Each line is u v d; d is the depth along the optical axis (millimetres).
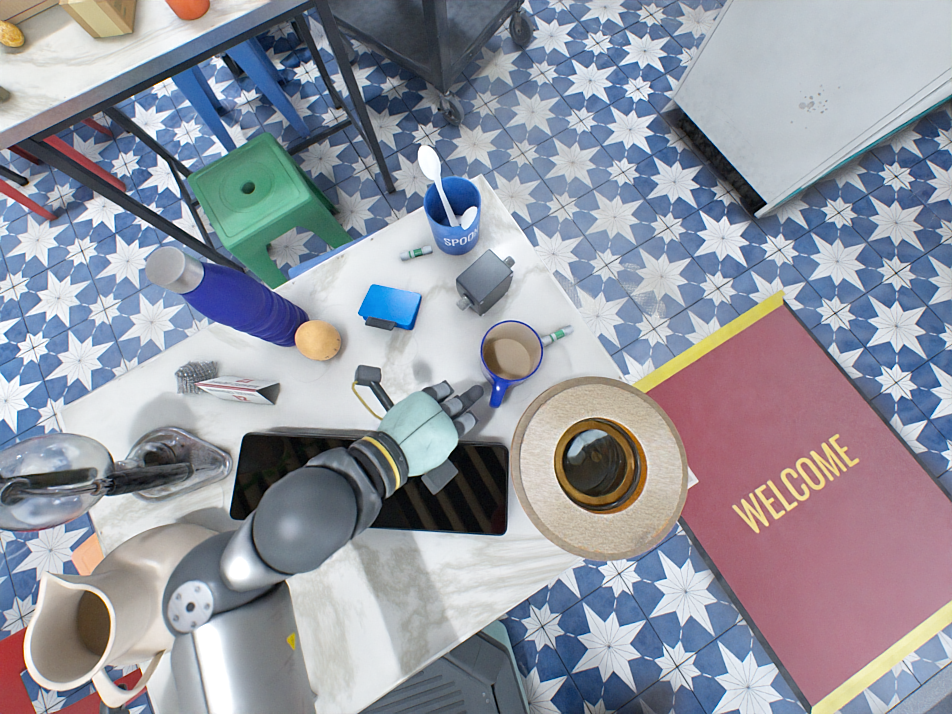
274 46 1639
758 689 1058
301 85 1586
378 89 1567
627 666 1082
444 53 1236
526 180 1446
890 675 1054
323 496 265
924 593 1090
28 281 1428
